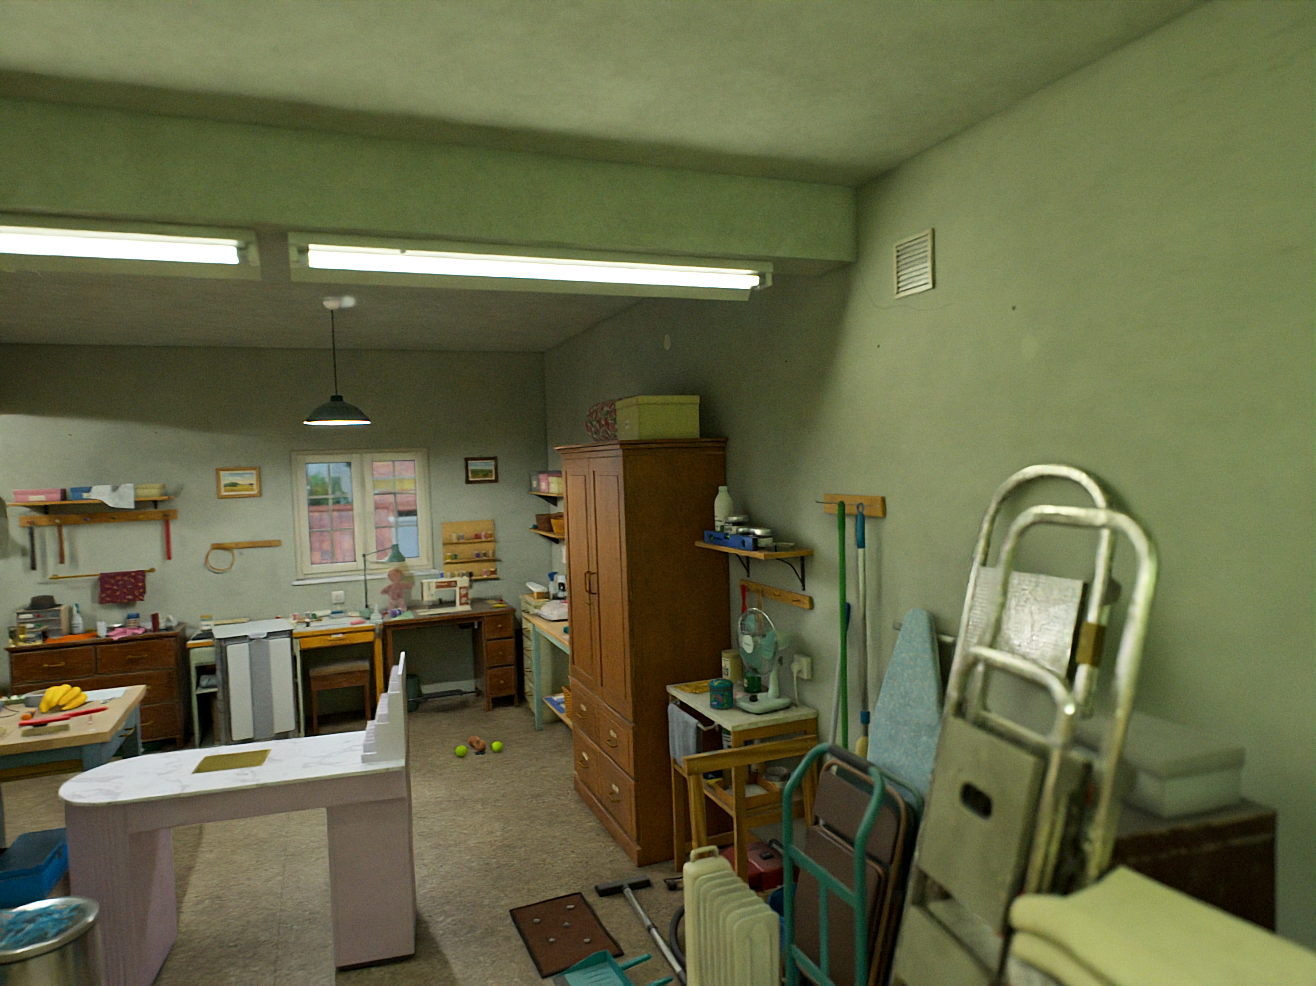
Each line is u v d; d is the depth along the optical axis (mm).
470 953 3171
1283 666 1671
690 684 3708
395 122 2212
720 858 2555
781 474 3445
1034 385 2214
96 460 5742
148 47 1782
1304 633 1632
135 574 5772
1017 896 1418
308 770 3033
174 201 2133
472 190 2409
